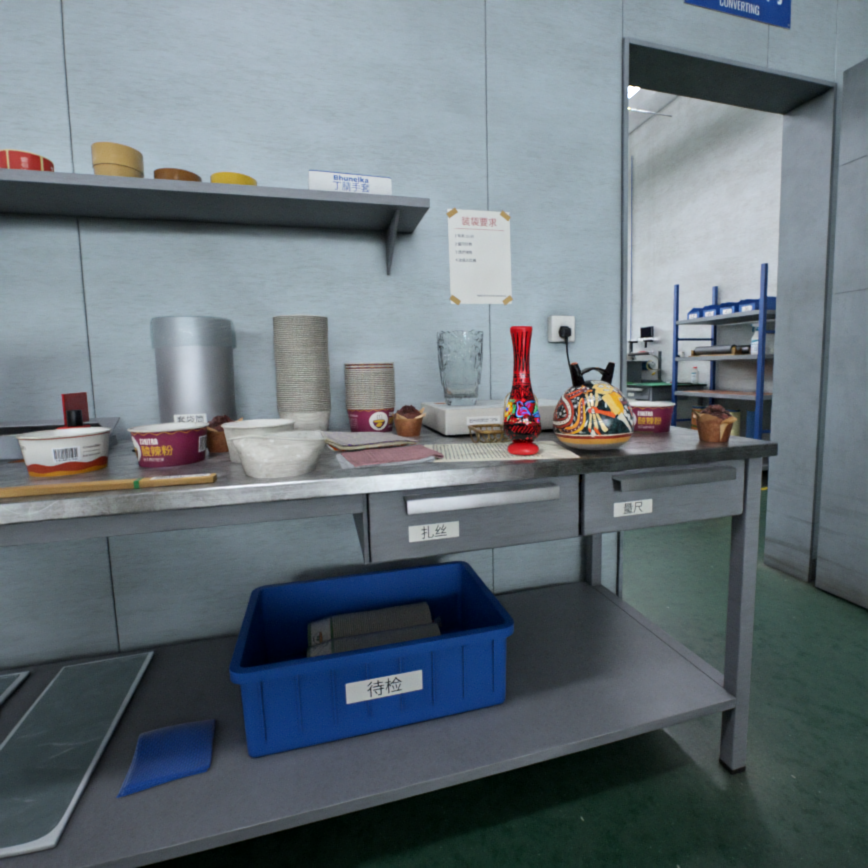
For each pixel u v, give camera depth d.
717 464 1.007
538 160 1.562
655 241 5.537
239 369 1.367
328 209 1.233
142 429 0.943
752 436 3.973
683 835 0.967
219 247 1.322
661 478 0.927
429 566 1.389
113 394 1.282
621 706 1.071
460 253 1.518
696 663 1.220
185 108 1.266
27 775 0.887
